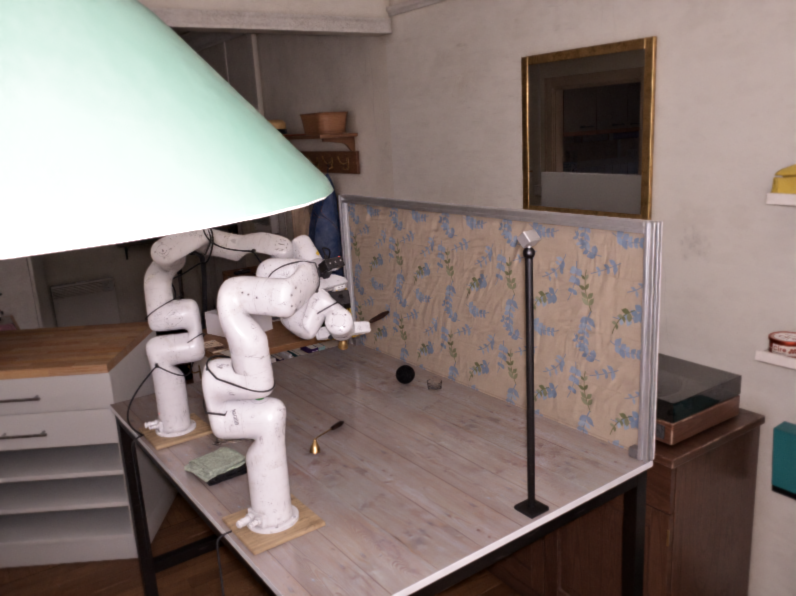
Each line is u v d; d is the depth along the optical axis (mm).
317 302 1850
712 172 2202
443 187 3365
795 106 1961
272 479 1622
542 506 1687
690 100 2221
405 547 1573
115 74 277
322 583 1464
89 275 6326
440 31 3178
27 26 265
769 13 1975
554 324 2113
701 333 2337
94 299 6293
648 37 2285
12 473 2988
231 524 1684
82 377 2835
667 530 2006
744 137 2097
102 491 3098
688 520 2055
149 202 247
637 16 2326
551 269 2082
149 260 6602
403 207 2580
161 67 302
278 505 1643
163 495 3415
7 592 2905
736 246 2180
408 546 1576
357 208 2893
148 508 3195
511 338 2279
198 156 277
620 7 2374
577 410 2101
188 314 2184
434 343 2629
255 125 335
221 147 291
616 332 1930
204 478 1902
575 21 2540
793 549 2201
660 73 2292
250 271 5201
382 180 3803
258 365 1529
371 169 3877
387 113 3649
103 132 255
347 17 3333
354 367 2780
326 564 1527
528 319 1574
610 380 1978
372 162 3856
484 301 2354
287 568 1521
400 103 3537
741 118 2095
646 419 1865
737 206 2154
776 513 2227
